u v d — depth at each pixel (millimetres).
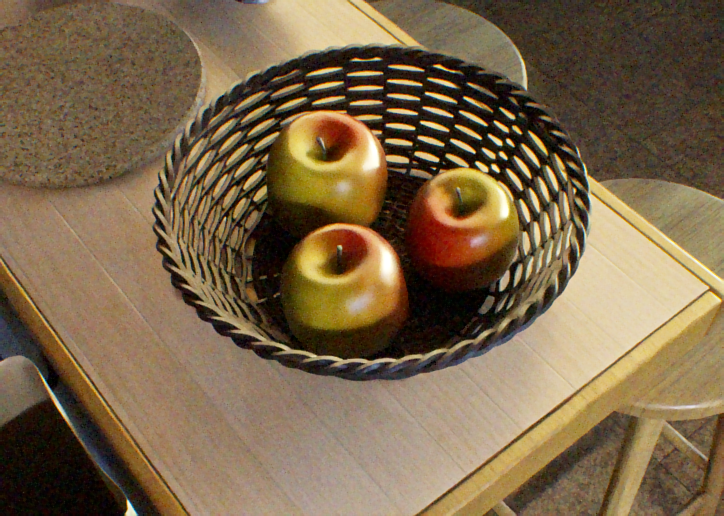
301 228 541
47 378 774
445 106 577
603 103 2215
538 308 457
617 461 1031
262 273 557
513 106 548
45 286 561
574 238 481
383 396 512
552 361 521
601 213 579
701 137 2144
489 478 483
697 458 1362
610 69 2280
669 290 545
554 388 511
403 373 443
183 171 529
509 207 503
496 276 520
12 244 580
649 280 550
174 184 522
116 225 586
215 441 500
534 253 530
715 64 2279
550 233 521
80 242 579
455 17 1231
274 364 526
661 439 1723
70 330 543
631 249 563
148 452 498
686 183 2068
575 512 1650
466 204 511
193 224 533
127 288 558
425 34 1217
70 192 603
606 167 2102
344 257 488
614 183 1060
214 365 526
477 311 536
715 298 541
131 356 532
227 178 563
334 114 534
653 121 2177
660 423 954
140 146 610
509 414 503
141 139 613
